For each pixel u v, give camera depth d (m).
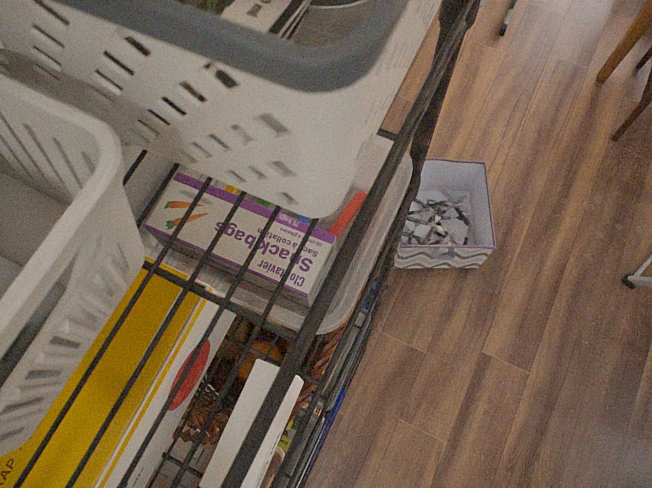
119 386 0.396
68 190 0.249
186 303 0.419
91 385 0.397
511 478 1.766
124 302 0.419
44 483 0.373
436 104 0.435
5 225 0.265
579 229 2.082
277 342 0.820
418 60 2.404
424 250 1.854
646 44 2.397
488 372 1.894
